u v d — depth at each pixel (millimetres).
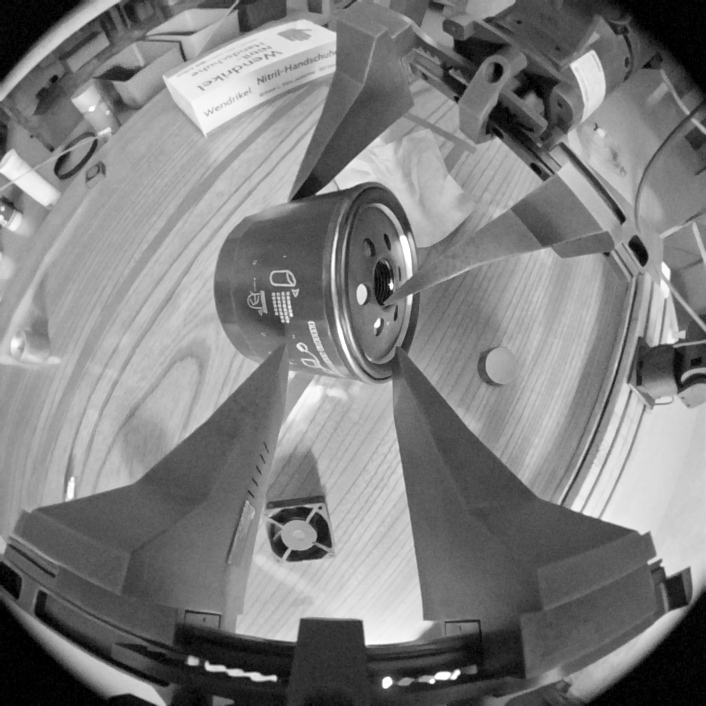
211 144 341
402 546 274
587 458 270
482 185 347
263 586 259
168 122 348
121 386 286
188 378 292
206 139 342
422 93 375
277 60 292
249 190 330
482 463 58
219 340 300
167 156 336
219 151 339
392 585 266
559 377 311
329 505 279
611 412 271
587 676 649
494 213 341
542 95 74
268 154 340
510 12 55
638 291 307
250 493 69
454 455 60
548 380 310
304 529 251
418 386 80
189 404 288
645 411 269
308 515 266
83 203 321
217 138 343
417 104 369
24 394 272
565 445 298
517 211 84
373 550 272
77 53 895
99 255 309
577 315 325
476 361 309
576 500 249
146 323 299
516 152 94
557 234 78
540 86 68
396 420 92
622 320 323
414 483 76
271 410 82
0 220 440
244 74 285
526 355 313
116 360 290
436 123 363
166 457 54
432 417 70
